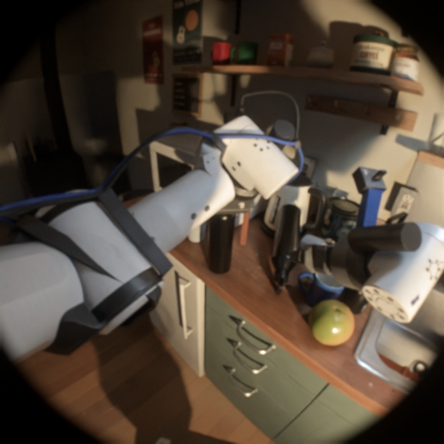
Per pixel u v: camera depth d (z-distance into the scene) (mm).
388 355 635
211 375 1041
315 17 729
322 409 540
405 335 693
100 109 2310
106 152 2586
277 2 794
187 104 1346
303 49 807
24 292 131
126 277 191
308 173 933
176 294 930
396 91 624
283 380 620
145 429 942
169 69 1378
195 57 1193
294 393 605
